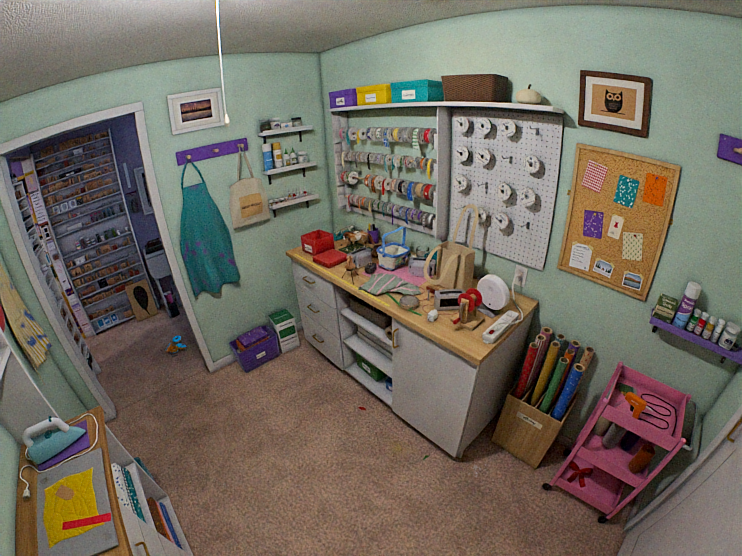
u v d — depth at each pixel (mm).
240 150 2051
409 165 1836
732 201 706
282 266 2637
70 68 984
